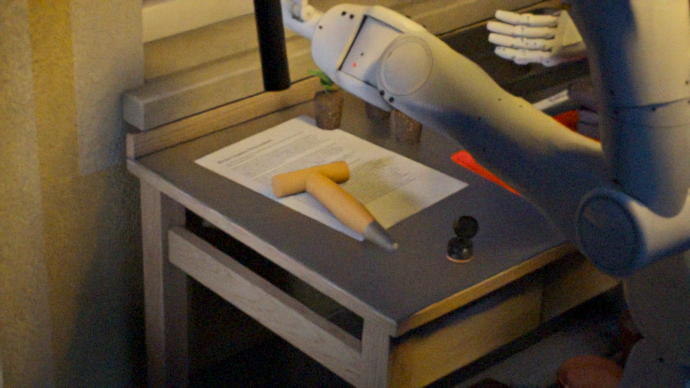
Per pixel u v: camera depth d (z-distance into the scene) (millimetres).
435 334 1751
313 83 2144
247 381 2334
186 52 2061
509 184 1488
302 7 1674
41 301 2000
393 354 1689
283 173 1888
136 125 1955
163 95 1954
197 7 2125
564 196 1418
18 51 1828
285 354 2372
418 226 1832
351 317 2450
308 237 1800
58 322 2035
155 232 1995
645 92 1316
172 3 2092
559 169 1422
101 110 1949
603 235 1386
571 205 1413
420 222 1841
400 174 1954
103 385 2136
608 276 1962
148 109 1942
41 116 1887
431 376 1777
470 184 1935
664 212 1363
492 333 1831
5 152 1871
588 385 2621
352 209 1801
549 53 1890
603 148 1368
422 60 1544
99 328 2090
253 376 2339
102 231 2027
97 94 1934
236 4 2173
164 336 2065
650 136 1327
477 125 1499
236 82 2030
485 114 1497
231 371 2300
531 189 1454
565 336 2799
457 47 2277
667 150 1332
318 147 2017
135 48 1948
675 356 1619
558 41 1881
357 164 1976
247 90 2049
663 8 1312
